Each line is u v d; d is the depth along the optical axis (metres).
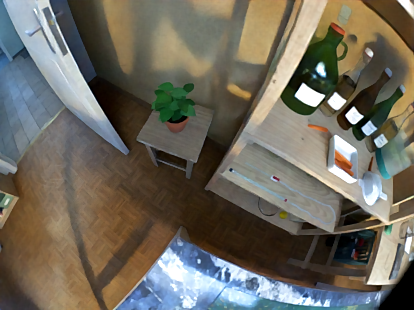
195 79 0.864
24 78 1.913
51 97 1.599
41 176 1.083
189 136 0.803
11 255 0.592
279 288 0.213
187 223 0.962
